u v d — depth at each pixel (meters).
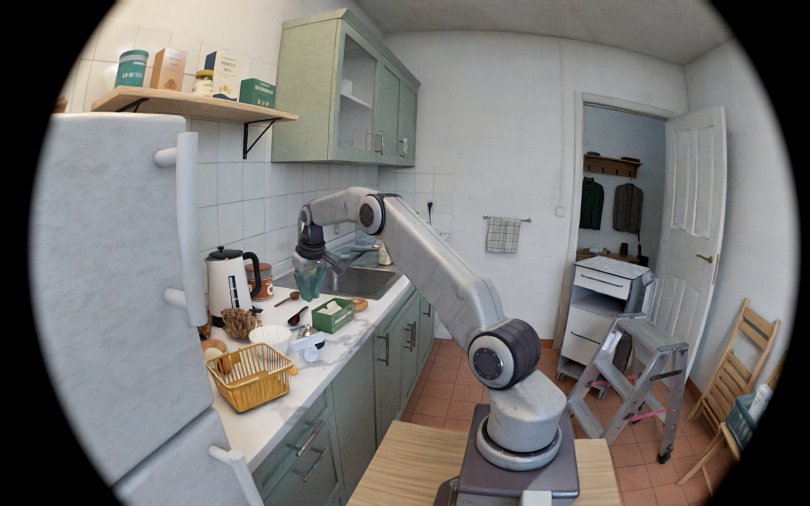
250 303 1.070
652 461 1.329
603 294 2.366
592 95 2.358
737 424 0.823
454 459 0.670
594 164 4.409
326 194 2.034
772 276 1.117
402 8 2.119
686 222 2.048
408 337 1.844
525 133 2.574
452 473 0.626
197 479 0.319
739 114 1.369
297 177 1.699
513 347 0.406
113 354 0.229
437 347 2.890
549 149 2.555
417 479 0.608
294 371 0.783
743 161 1.418
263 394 0.686
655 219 4.330
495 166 2.681
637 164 4.161
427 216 2.877
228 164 1.184
